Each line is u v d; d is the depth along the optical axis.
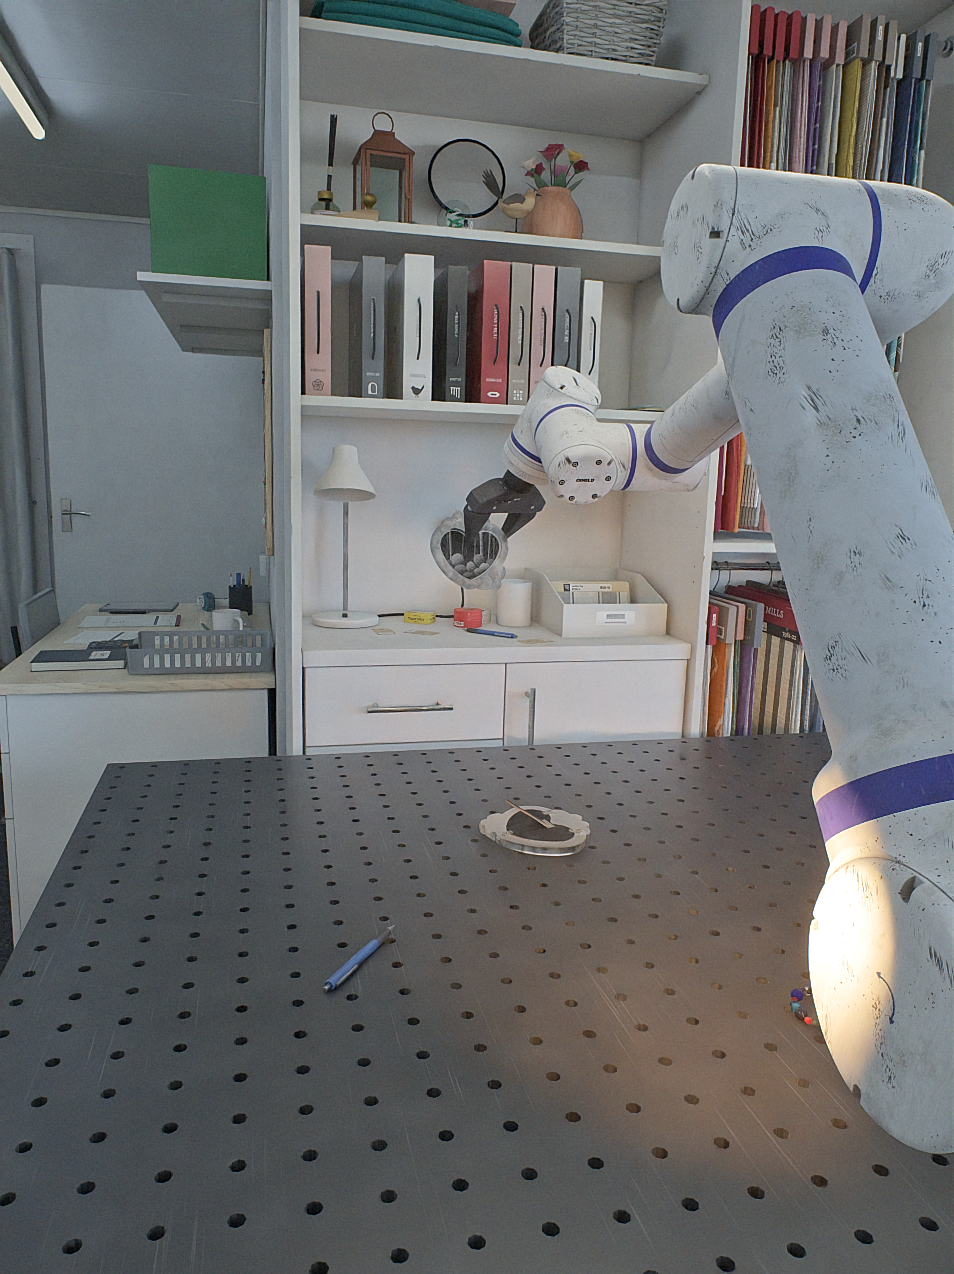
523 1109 0.722
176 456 4.206
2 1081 0.737
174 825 1.276
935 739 0.525
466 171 1.965
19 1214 0.606
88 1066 0.759
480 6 1.754
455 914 1.041
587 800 1.423
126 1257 0.576
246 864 1.157
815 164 1.835
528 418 1.419
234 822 1.293
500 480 1.511
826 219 0.742
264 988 0.881
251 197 2.315
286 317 1.765
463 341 1.820
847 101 1.817
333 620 1.973
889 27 1.783
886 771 0.535
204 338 2.861
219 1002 0.855
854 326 0.683
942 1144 0.469
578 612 1.943
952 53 2.011
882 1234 0.610
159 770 1.506
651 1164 0.668
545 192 1.982
